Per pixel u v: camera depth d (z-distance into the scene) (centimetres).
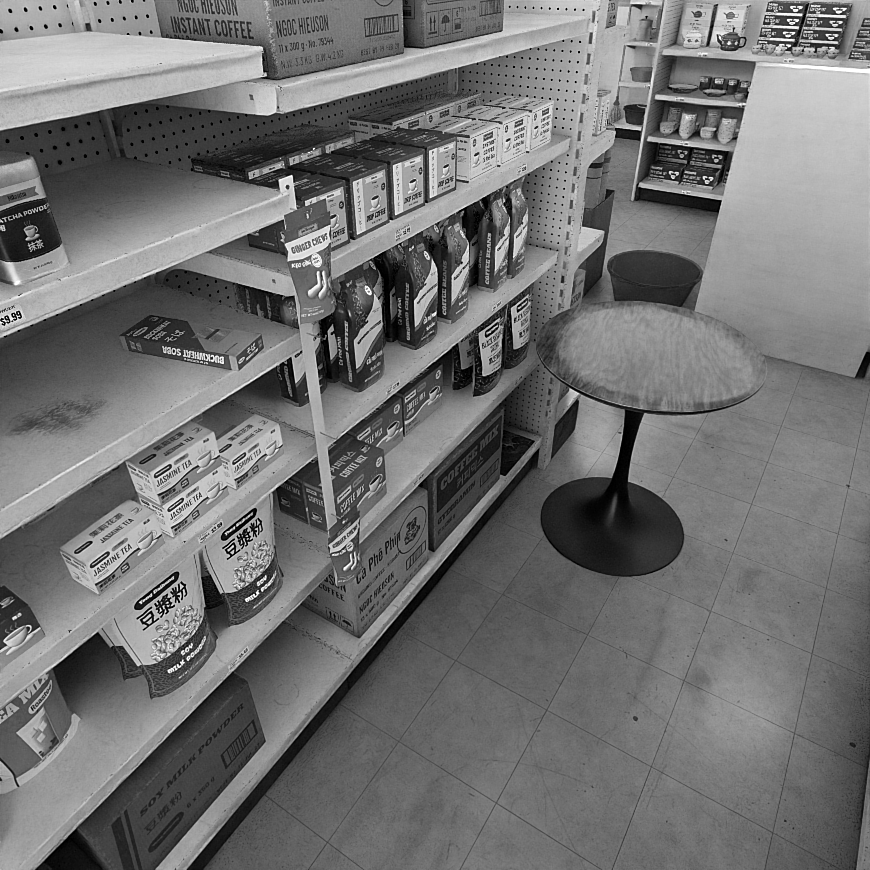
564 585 228.1
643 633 212.2
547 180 214.7
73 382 109.8
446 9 133.1
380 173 132.3
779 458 282.4
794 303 330.5
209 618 146.3
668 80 534.0
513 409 271.9
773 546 241.9
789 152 299.4
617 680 198.9
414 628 214.4
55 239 81.4
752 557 237.7
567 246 220.6
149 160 133.4
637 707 191.9
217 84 91.9
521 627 214.4
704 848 162.1
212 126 143.2
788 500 261.4
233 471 123.7
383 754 181.4
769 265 327.9
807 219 308.9
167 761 135.7
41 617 103.0
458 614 218.7
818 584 227.6
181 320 120.7
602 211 388.9
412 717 189.9
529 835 164.8
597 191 385.4
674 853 161.3
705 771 177.0
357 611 183.1
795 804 170.2
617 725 187.5
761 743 183.1
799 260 319.5
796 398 318.7
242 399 151.3
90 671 135.9
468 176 161.1
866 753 180.6
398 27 121.6
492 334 208.6
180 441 113.9
